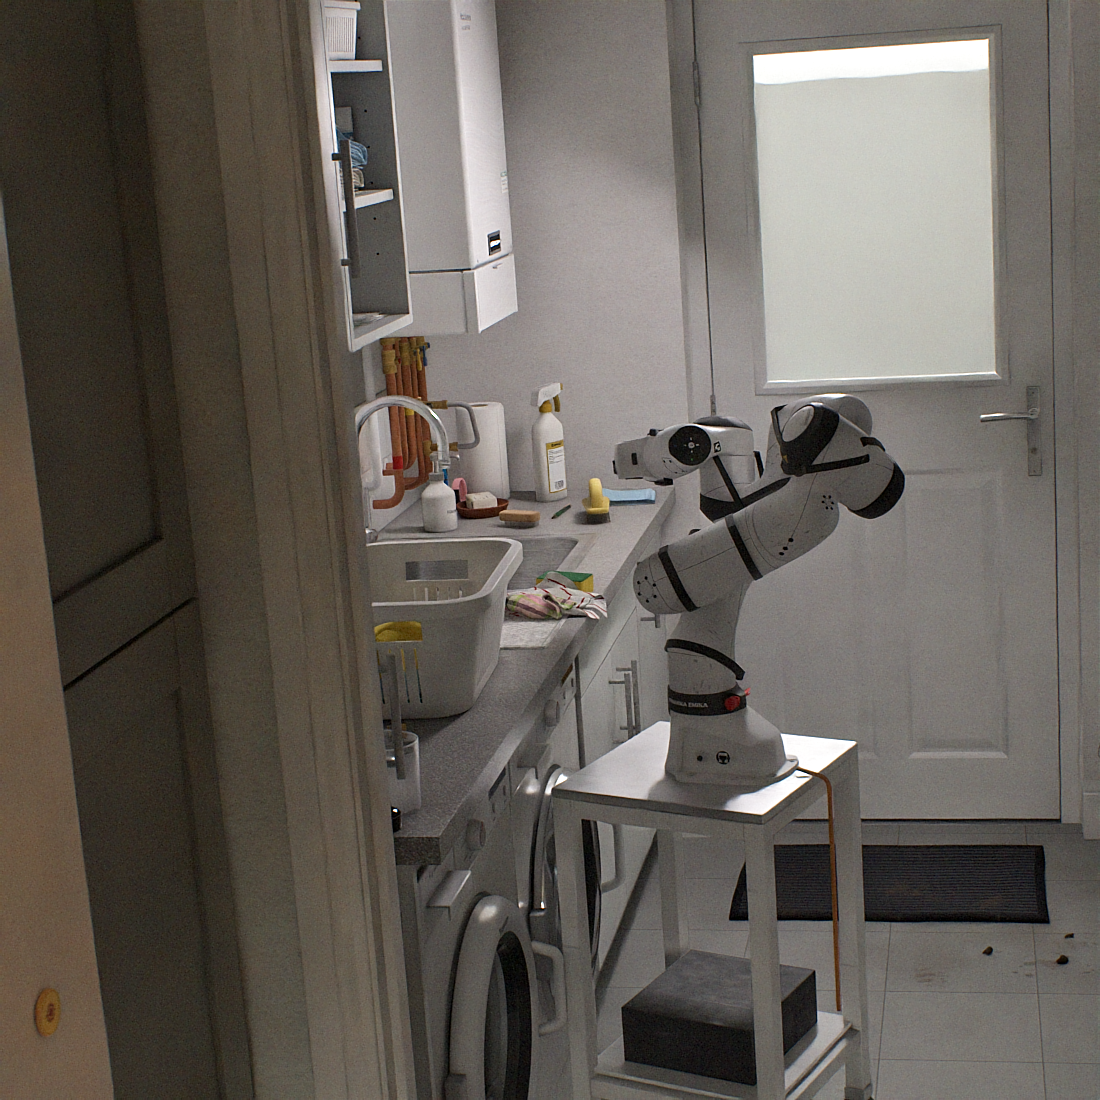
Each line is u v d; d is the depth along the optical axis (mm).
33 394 1728
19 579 1416
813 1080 3529
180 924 2015
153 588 1948
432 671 3282
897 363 5011
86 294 1836
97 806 1833
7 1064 1382
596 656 4189
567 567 4272
